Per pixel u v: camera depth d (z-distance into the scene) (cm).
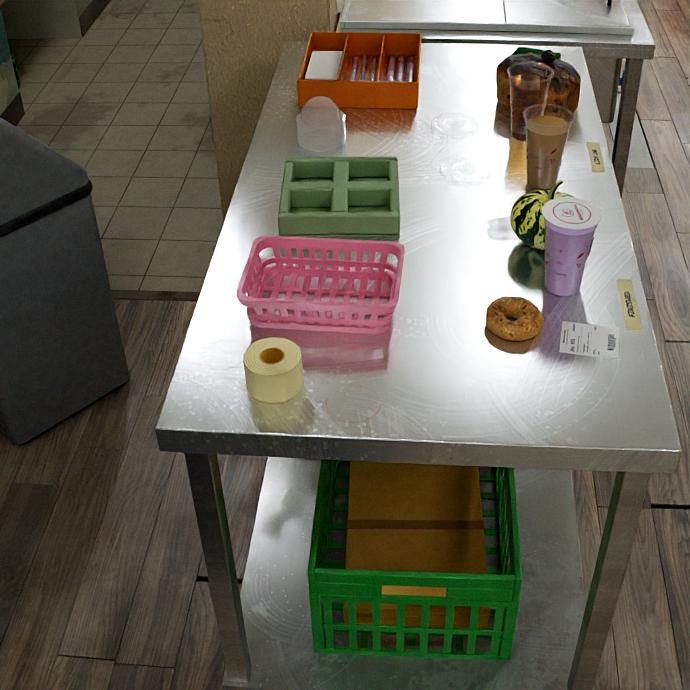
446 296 153.2
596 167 182.8
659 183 344.1
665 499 232.2
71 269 236.6
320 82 200.6
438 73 215.9
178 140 376.1
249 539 226.4
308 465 216.6
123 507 234.6
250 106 256.6
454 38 246.0
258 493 237.3
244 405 135.2
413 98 201.1
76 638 206.2
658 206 332.4
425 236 166.1
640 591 212.1
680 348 274.8
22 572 219.9
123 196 345.2
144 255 316.5
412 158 186.7
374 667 177.3
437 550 188.2
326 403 135.2
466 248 163.1
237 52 247.3
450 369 140.0
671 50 433.6
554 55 195.5
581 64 218.7
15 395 240.7
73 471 244.0
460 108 202.5
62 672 199.8
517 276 156.8
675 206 332.3
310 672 176.8
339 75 203.2
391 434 130.3
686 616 206.6
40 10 452.7
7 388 237.9
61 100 407.4
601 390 135.8
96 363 256.1
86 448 250.1
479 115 199.9
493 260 160.3
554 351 142.5
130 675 199.2
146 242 322.2
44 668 200.5
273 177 182.5
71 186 225.9
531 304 146.5
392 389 137.1
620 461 128.7
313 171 179.9
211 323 149.4
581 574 192.0
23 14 454.6
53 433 254.5
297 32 242.6
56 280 234.7
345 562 186.8
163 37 456.1
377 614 171.6
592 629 156.8
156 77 421.6
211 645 204.6
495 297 152.7
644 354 141.4
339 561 196.2
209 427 132.1
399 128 196.2
